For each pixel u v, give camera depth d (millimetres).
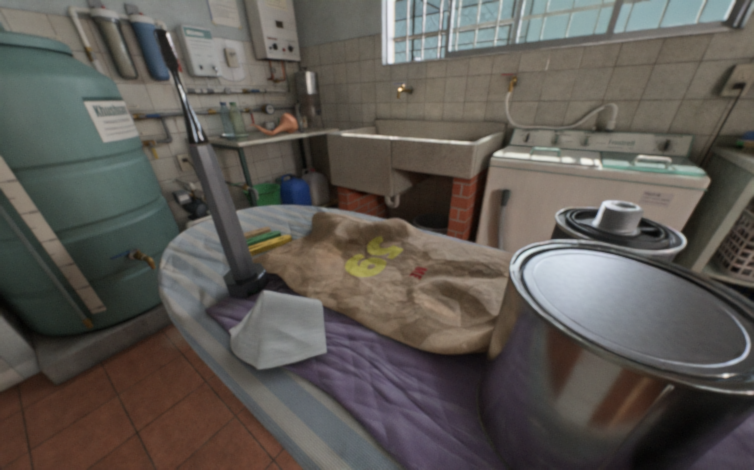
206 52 1820
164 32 215
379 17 1900
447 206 2181
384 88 2090
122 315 1317
